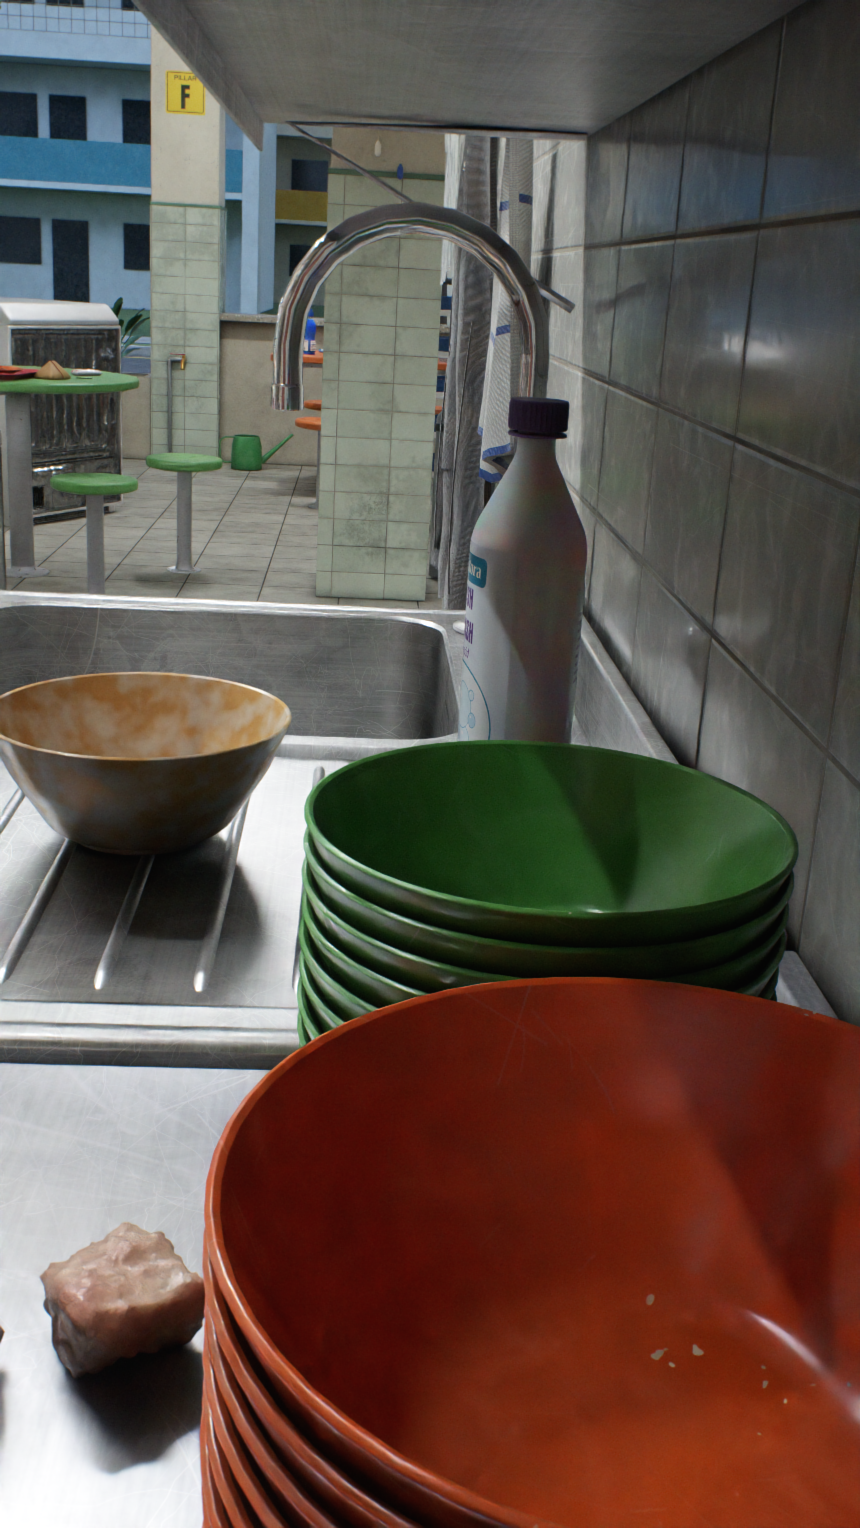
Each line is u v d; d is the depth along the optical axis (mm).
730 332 747
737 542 718
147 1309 414
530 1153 337
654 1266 333
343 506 5449
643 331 979
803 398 620
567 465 1309
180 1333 426
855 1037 329
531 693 813
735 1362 312
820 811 577
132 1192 509
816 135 616
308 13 718
